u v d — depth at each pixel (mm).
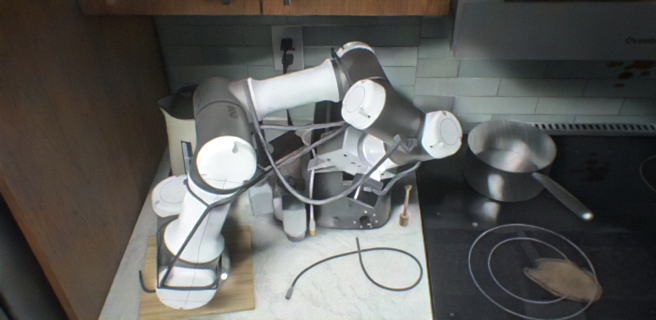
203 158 720
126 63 1147
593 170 1290
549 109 1409
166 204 938
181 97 1158
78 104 946
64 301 927
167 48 1350
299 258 1125
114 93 1090
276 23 1293
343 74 816
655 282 1057
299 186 1258
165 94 1393
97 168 1022
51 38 857
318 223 1175
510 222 1178
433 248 1131
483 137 1313
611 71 1330
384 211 1148
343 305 1041
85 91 971
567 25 843
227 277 1080
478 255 1115
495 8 831
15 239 828
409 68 1353
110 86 1072
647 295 1036
